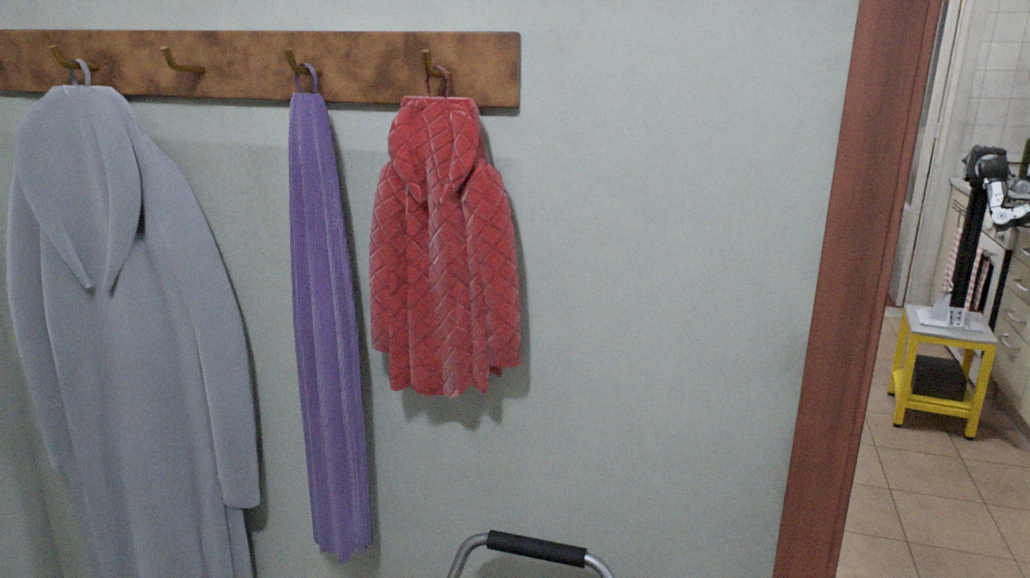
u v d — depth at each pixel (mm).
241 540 1220
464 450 1098
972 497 2787
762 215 869
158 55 1015
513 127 922
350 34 926
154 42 1010
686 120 860
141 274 1066
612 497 1050
